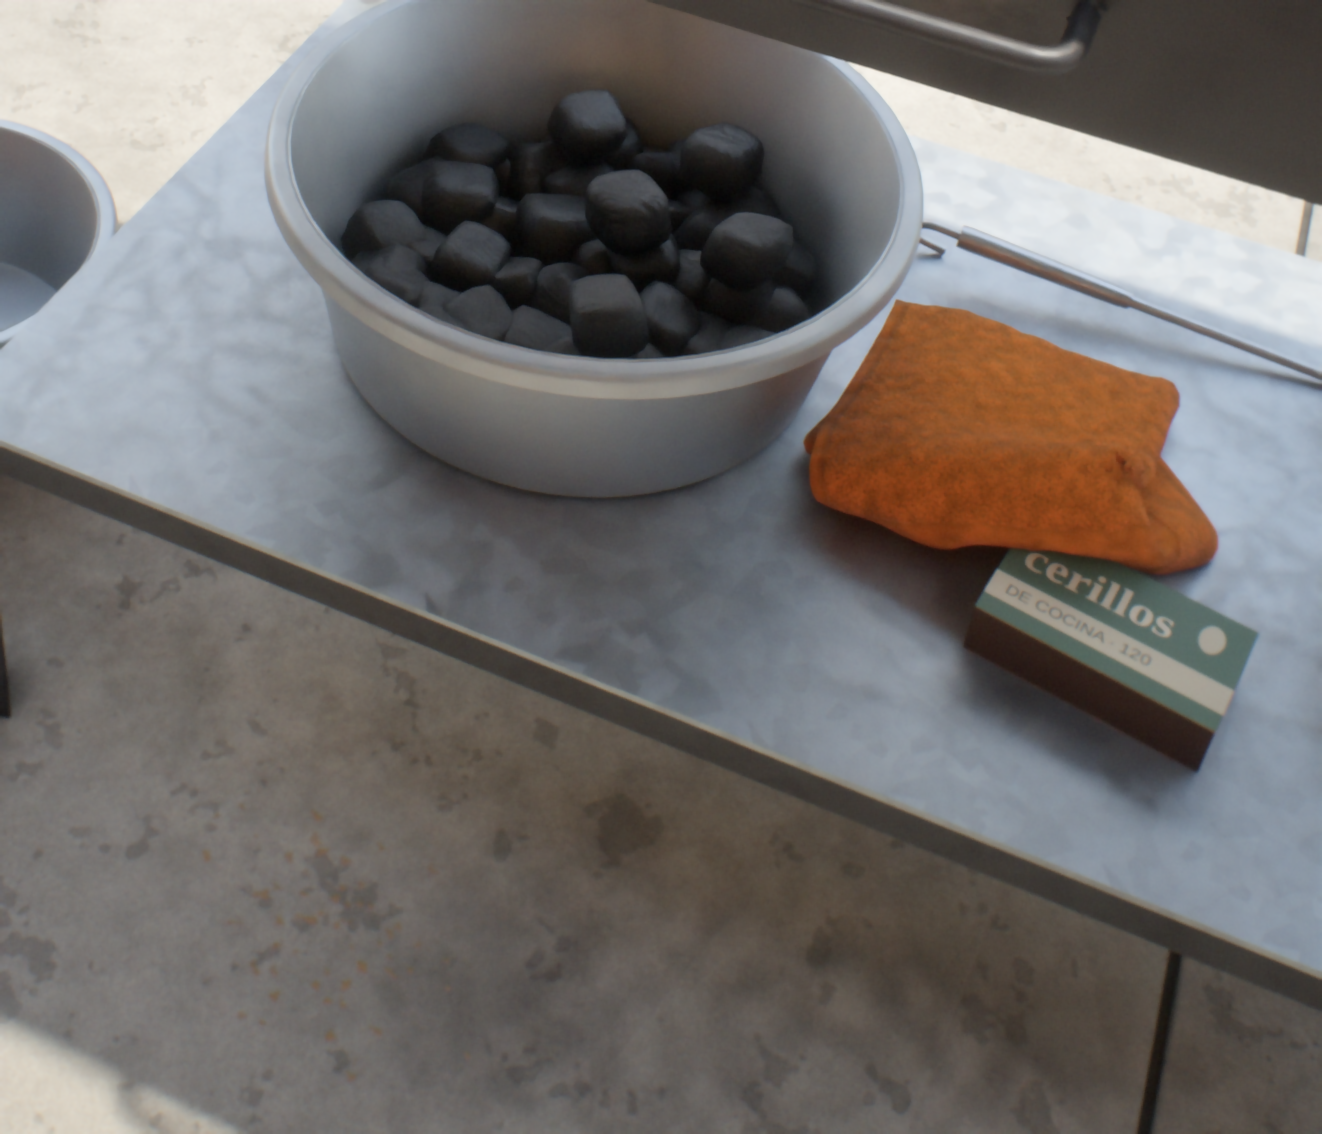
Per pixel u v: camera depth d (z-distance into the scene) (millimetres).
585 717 1157
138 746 1114
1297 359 1125
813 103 1137
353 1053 985
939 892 1087
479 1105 970
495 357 909
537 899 1061
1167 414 1059
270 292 1105
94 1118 948
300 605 1203
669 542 986
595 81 1199
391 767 1118
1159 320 1157
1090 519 947
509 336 1029
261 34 1681
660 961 1039
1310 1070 1024
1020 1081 1005
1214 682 910
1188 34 625
